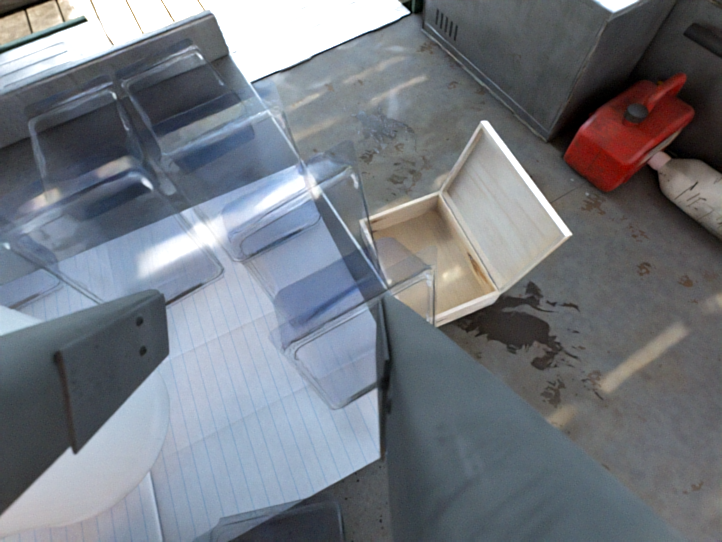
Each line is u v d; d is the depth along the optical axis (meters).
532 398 0.966
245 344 0.243
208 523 0.202
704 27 1.041
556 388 0.973
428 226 1.200
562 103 1.189
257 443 0.217
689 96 1.153
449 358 0.074
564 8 1.032
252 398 0.229
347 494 0.205
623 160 1.089
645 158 1.127
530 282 1.102
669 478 0.875
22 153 0.330
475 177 1.034
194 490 0.209
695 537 0.825
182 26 0.333
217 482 0.210
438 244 1.170
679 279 1.082
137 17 1.792
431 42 1.595
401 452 0.055
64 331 0.082
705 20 1.031
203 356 0.241
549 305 1.070
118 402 0.094
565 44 1.081
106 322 0.091
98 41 0.987
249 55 1.613
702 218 1.100
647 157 1.136
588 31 1.005
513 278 0.954
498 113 1.399
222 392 0.231
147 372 0.106
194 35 0.343
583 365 0.994
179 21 0.335
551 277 1.106
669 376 0.971
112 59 0.324
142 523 0.203
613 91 1.286
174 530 0.201
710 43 0.992
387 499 0.203
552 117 1.249
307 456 0.213
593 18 0.977
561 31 1.072
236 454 0.216
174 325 0.252
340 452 0.213
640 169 1.255
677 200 1.139
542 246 0.879
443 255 1.153
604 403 0.952
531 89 1.269
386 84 1.499
